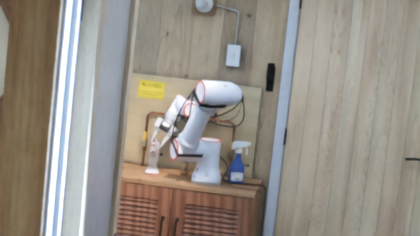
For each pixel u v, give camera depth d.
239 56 6.075
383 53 6.021
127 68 3.271
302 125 6.126
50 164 2.360
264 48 6.101
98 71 2.538
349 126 6.092
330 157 6.127
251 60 6.118
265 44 6.097
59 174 2.417
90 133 2.517
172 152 5.827
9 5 2.356
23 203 2.356
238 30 6.108
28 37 2.311
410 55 6.002
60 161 2.413
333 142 6.115
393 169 6.089
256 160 6.181
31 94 2.325
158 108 6.192
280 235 6.216
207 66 6.154
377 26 6.007
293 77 6.101
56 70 2.328
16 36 2.313
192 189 5.776
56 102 2.342
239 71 6.134
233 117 6.143
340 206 6.152
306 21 6.055
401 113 6.046
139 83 6.189
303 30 6.063
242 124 6.141
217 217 5.789
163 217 5.808
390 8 5.986
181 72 6.177
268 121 6.146
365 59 6.037
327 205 6.161
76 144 2.484
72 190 2.498
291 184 6.173
